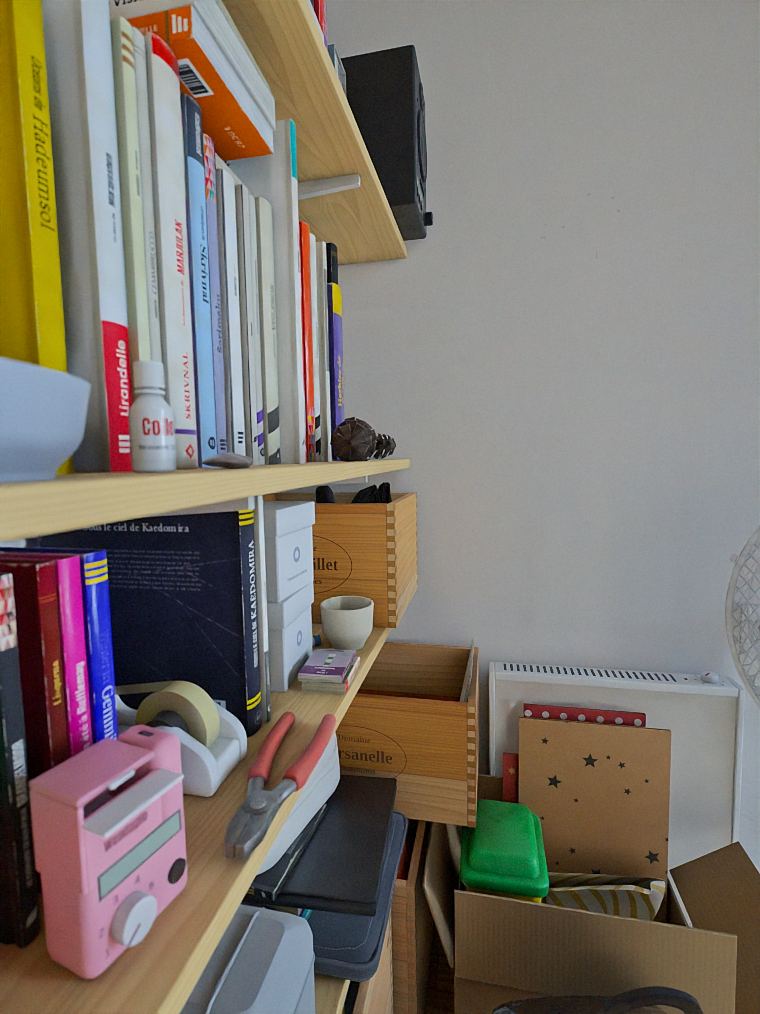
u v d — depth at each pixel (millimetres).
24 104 263
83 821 240
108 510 205
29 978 252
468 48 913
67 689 299
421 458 997
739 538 889
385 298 985
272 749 424
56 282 281
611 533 934
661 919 850
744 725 914
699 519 900
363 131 803
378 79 791
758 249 845
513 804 823
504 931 684
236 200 465
